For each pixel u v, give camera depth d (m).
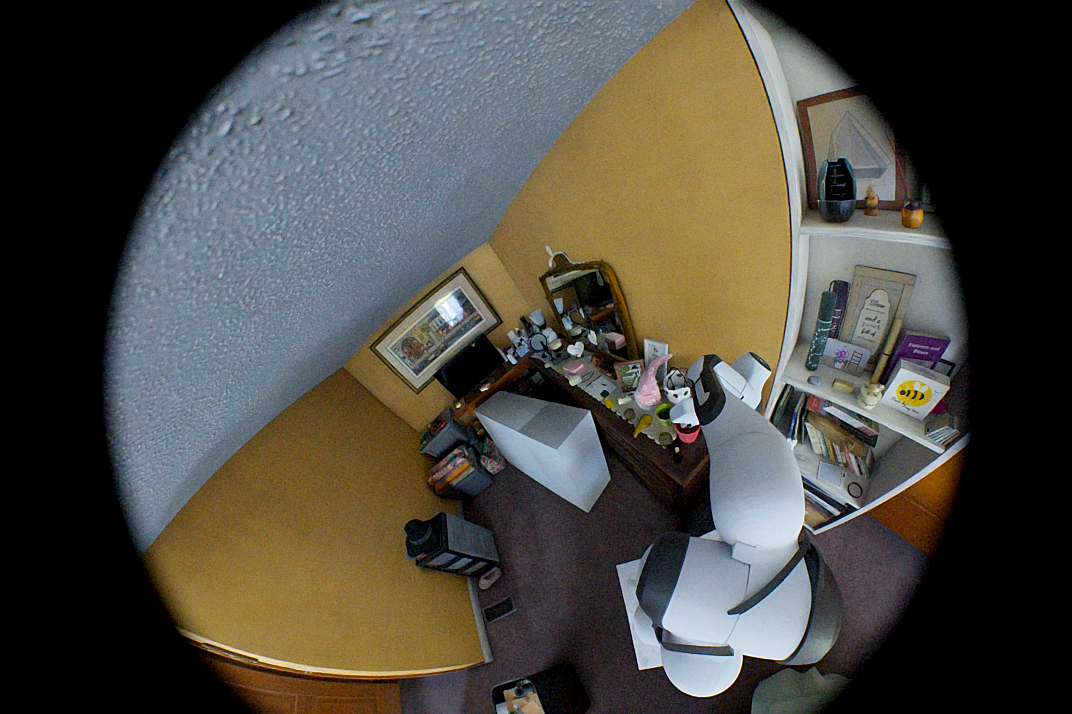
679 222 0.493
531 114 0.344
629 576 0.567
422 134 0.245
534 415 1.464
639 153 0.409
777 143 0.149
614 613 0.853
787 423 0.677
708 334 0.690
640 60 0.182
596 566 1.133
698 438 0.737
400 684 0.733
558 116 0.397
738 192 0.294
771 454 0.139
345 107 0.103
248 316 0.246
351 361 1.915
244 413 0.456
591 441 1.307
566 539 1.384
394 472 1.673
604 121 0.388
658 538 0.187
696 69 0.137
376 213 0.389
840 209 0.132
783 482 0.111
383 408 2.169
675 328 0.836
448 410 2.420
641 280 0.819
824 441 0.459
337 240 0.355
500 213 1.262
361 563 0.821
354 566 0.770
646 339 1.064
